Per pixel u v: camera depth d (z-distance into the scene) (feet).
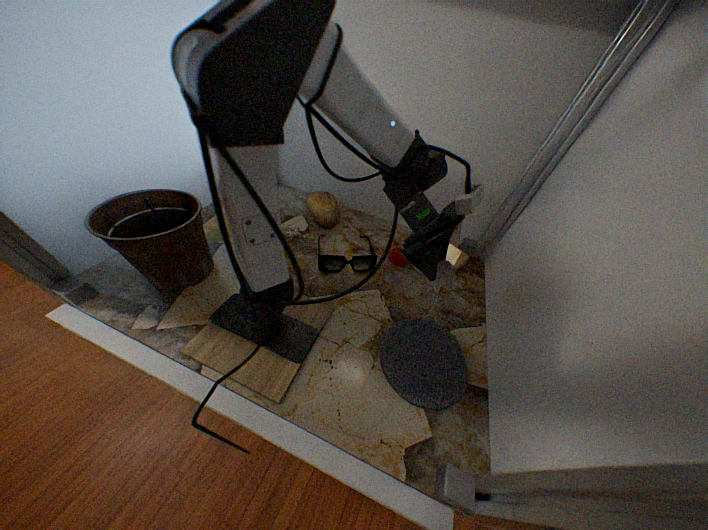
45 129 1.213
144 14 1.401
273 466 2.806
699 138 0.769
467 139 1.825
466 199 1.093
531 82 1.503
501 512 0.815
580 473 0.615
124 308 1.433
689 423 0.551
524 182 1.758
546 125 1.607
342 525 2.555
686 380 0.583
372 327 1.596
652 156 0.914
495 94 1.601
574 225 1.207
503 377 1.309
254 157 0.676
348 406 1.238
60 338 3.444
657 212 0.812
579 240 1.130
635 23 1.157
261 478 2.718
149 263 1.334
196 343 1.320
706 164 0.720
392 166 1.086
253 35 0.486
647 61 1.140
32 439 2.671
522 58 1.452
